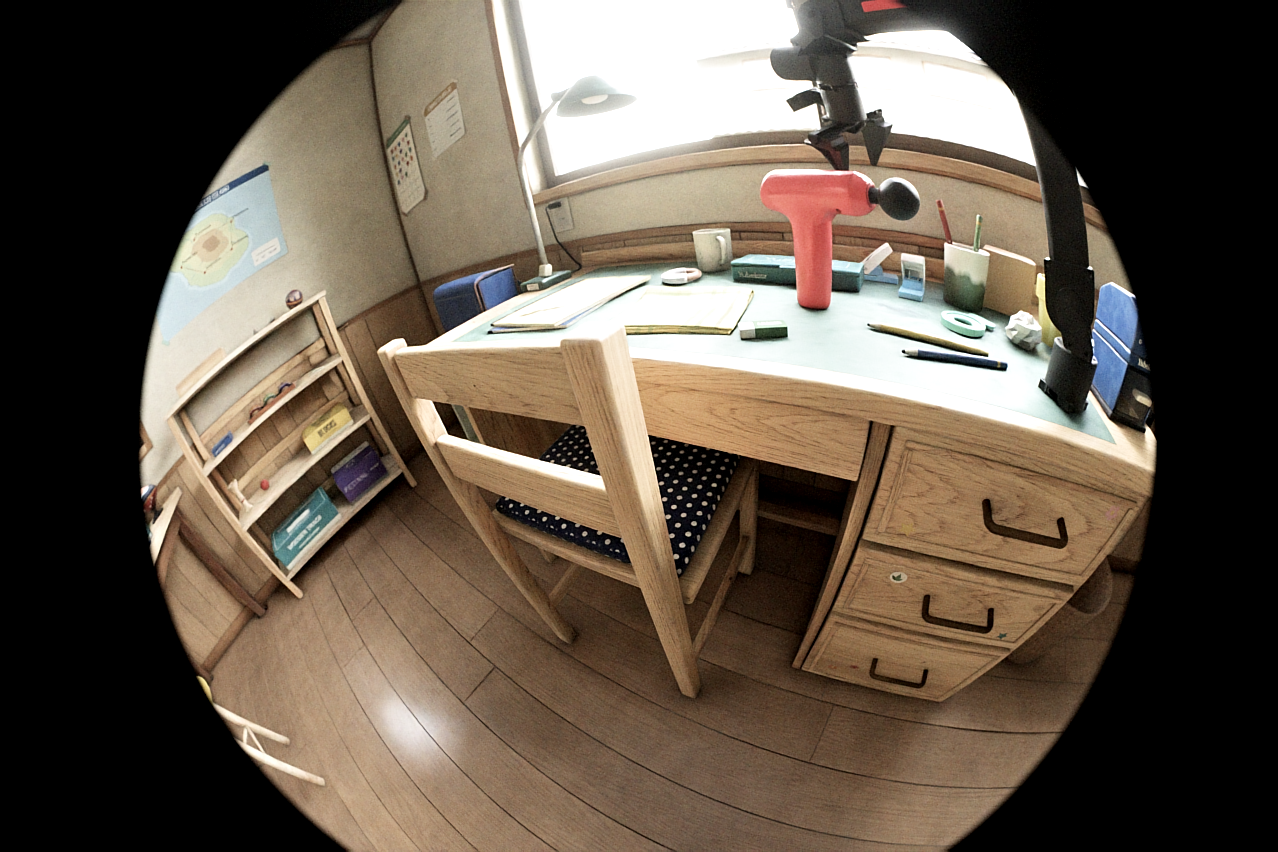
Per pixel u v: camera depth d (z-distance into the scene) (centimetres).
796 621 83.4
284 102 50.0
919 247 56.2
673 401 43.0
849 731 56.5
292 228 91.2
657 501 35.3
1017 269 33.4
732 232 78.0
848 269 49.7
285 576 100.3
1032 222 35.1
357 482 134.9
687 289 55.4
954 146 38.8
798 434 36.5
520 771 60.0
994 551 28.5
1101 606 27.9
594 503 37.4
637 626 91.4
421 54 68.8
